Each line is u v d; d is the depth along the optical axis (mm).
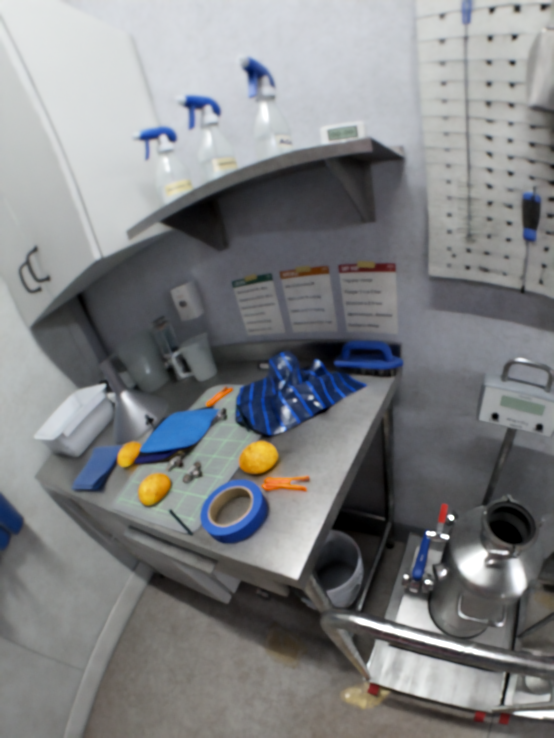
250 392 676
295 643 1260
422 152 250
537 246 341
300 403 596
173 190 271
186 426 622
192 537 469
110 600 1248
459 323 574
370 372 682
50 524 865
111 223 263
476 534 670
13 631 676
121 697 1127
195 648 1269
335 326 674
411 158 268
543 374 594
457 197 312
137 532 570
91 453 685
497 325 544
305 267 546
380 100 150
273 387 664
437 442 903
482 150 202
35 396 646
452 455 925
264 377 738
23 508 718
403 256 477
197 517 487
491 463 893
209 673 1202
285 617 1329
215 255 536
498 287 469
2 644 606
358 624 313
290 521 466
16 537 698
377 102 155
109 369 552
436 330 608
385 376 676
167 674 1200
